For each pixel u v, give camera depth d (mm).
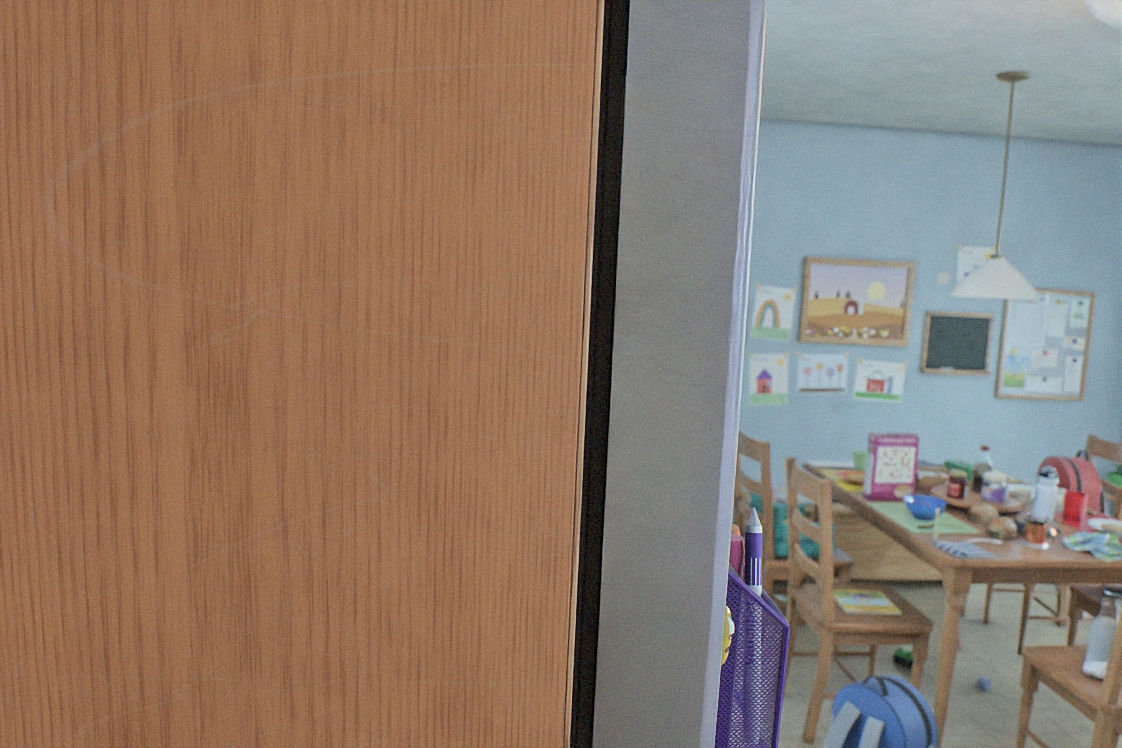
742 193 398
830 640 2918
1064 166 4591
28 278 342
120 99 336
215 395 354
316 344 354
